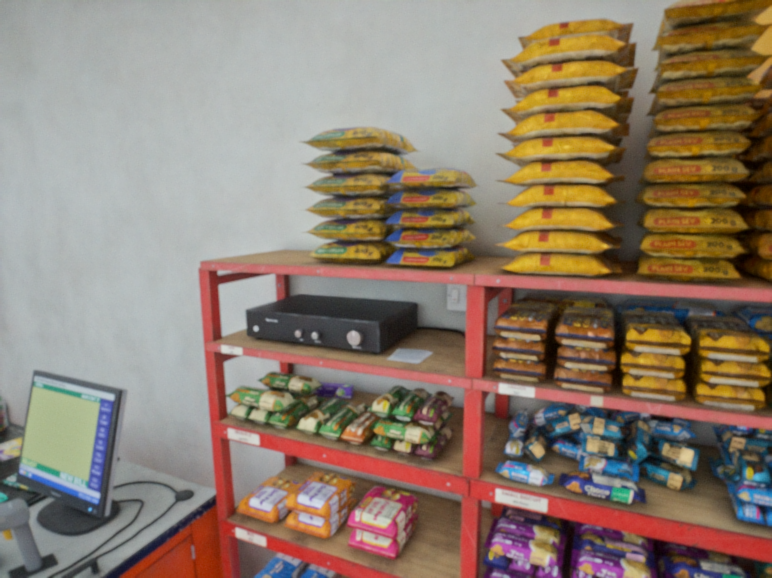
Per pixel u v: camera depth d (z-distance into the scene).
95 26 1.889
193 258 1.856
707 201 0.846
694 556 1.099
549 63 0.925
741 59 0.781
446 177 1.060
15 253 2.345
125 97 1.878
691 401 0.914
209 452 1.987
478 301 1.033
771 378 0.871
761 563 1.042
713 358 0.872
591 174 0.908
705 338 0.869
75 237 2.132
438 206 1.078
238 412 1.389
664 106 0.892
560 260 0.951
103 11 1.859
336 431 1.263
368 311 1.325
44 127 2.110
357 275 1.131
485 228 1.382
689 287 0.858
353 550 1.323
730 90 0.799
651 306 1.134
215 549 1.566
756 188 0.912
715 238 0.852
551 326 1.073
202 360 1.921
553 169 0.936
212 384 1.392
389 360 1.188
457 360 1.183
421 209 1.124
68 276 2.195
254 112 1.641
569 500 1.010
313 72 1.527
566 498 1.016
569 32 1.046
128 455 2.216
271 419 1.342
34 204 2.222
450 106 1.369
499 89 1.307
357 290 1.583
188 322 1.920
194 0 1.673
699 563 0.997
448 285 1.416
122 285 2.049
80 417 1.368
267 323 1.343
